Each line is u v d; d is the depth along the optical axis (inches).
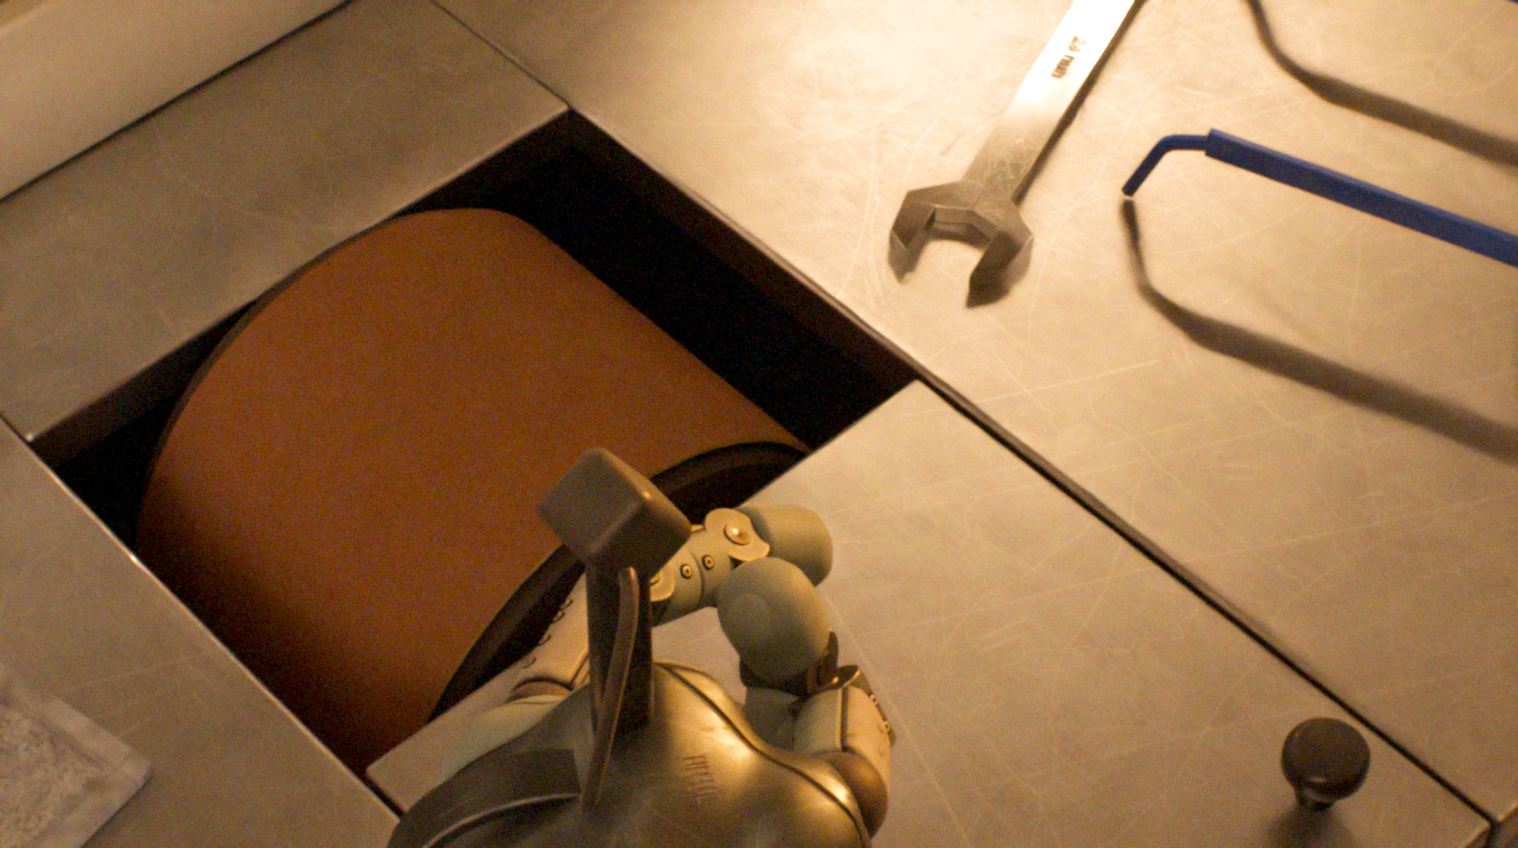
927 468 39.39
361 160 43.14
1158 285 41.73
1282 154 40.85
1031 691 36.97
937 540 38.57
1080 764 36.24
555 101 44.05
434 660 37.62
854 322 41.24
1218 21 45.58
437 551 37.95
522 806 22.31
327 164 43.07
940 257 42.01
